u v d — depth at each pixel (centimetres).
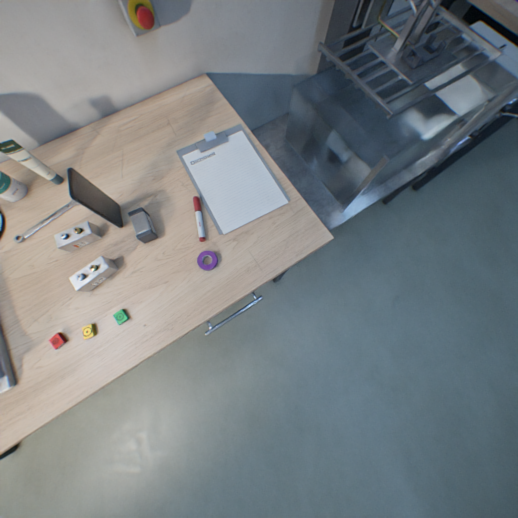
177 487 114.0
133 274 55.6
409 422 122.6
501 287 144.4
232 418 122.9
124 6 49.7
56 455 117.8
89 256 56.9
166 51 65.0
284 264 56.4
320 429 121.5
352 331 136.3
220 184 62.8
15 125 60.1
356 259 149.7
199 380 128.3
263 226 59.5
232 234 58.8
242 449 118.8
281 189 62.4
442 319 138.5
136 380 128.2
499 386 127.8
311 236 58.7
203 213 60.5
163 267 56.1
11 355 50.1
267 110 107.4
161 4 56.2
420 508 111.9
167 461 117.2
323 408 124.4
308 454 118.2
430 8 61.3
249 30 72.8
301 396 126.1
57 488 113.8
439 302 141.5
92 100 65.0
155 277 55.4
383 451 118.7
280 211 60.8
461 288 144.2
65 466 116.4
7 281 55.0
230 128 68.7
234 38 72.3
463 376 129.3
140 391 126.6
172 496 113.0
